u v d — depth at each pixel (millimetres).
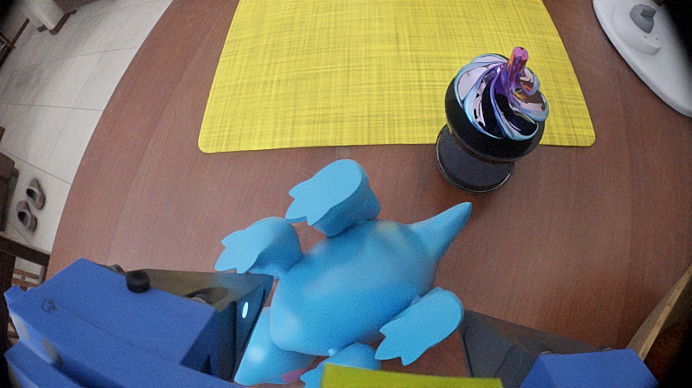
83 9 1986
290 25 301
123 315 57
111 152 295
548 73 243
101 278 66
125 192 275
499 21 267
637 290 175
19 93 1839
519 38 258
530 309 193
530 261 203
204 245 245
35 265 1196
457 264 212
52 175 1350
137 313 59
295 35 295
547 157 223
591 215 203
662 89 205
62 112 1505
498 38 261
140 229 259
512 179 223
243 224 245
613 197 202
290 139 258
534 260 202
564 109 230
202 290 87
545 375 61
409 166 238
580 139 220
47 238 1226
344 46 281
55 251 272
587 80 236
